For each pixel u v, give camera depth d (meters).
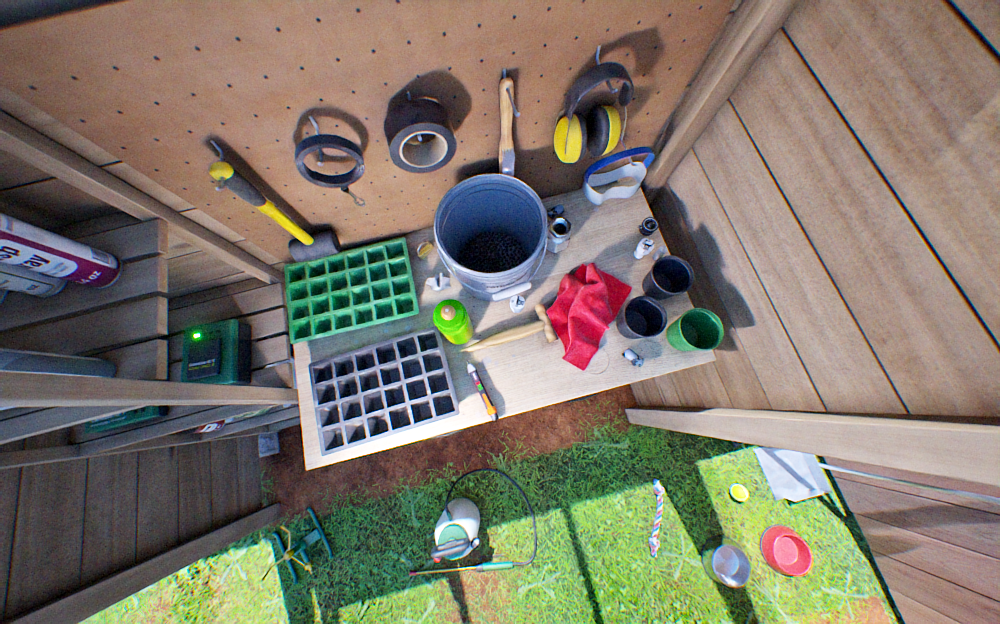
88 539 0.933
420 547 1.532
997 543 1.016
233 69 0.448
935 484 1.132
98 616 1.518
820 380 0.662
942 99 0.412
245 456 1.543
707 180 0.816
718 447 1.585
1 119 0.443
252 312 0.969
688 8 0.528
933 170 0.435
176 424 0.893
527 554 1.505
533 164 0.792
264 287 0.986
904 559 1.290
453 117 0.609
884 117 0.468
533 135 0.703
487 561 1.505
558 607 1.449
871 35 0.460
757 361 0.807
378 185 0.726
